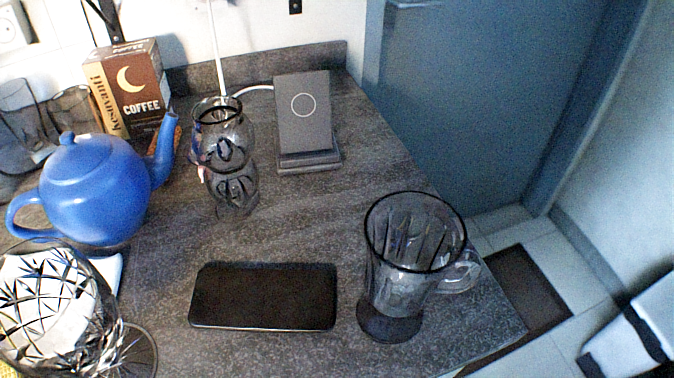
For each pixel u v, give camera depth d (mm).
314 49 678
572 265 1429
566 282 1372
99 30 526
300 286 382
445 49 924
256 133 577
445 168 1292
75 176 338
